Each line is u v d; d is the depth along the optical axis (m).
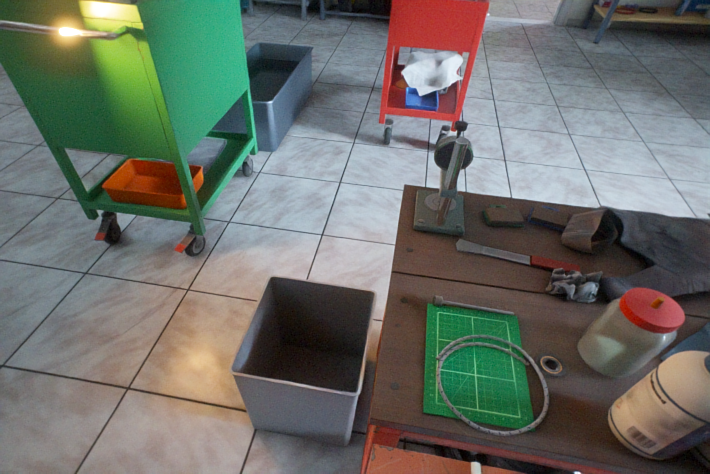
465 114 2.655
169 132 1.249
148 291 1.521
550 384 0.562
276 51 2.695
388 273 1.622
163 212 1.509
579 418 0.529
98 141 1.323
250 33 3.746
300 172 2.117
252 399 1.011
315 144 2.325
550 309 0.657
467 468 0.482
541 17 4.383
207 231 1.771
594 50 3.642
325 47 3.515
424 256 0.737
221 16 1.419
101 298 1.492
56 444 1.127
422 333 0.617
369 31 3.874
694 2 3.730
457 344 0.601
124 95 1.185
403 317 0.638
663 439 0.460
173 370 1.293
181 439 1.142
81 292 1.509
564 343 0.611
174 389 1.248
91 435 1.145
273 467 1.097
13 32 1.109
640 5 3.964
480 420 0.520
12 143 2.248
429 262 0.726
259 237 1.752
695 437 0.438
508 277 0.705
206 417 1.189
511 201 0.863
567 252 0.754
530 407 0.535
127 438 1.141
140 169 1.703
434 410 0.528
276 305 1.219
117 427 1.162
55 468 1.085
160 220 1.815
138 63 1.106
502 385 0.556
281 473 1.087
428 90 2.358
